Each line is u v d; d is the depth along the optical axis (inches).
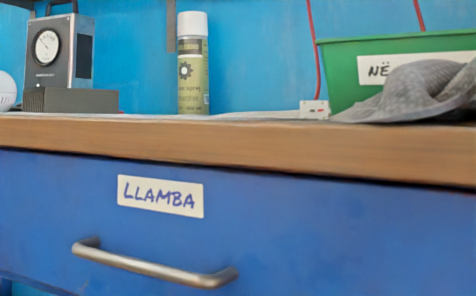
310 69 36.74
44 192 20.29
